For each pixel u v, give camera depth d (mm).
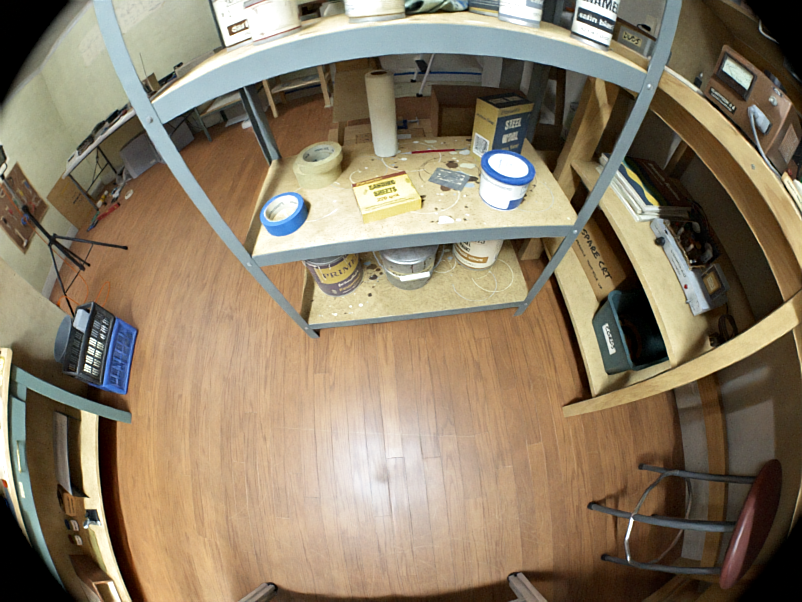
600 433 757
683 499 535
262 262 557
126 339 927
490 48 231
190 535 577
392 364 922
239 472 737
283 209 592
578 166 626
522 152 675
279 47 204
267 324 1004
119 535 449
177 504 636
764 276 335
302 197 607
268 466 756
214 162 1641
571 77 1112
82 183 1576
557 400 832
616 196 573
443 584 555
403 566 597
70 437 503
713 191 510
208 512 644
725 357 230
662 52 162
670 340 387
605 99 454
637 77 221
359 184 572
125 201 1638
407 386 886
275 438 804
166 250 1243
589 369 693
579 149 608
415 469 759
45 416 407
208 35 1205
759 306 364
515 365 901
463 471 748
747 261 409
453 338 958
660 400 774
